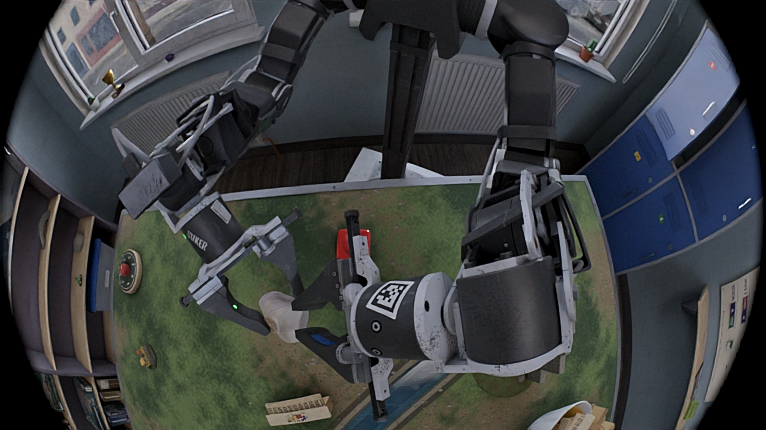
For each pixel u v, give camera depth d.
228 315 0.207
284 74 0.317
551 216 0.130
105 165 1.004
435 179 0.421
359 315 0.142
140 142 0.966
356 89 1.092
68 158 0.548
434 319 0.122
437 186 0.417
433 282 0.133
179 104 0.846
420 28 0.251
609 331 0.311
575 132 1.436
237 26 0.672
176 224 0.173
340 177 1.439
